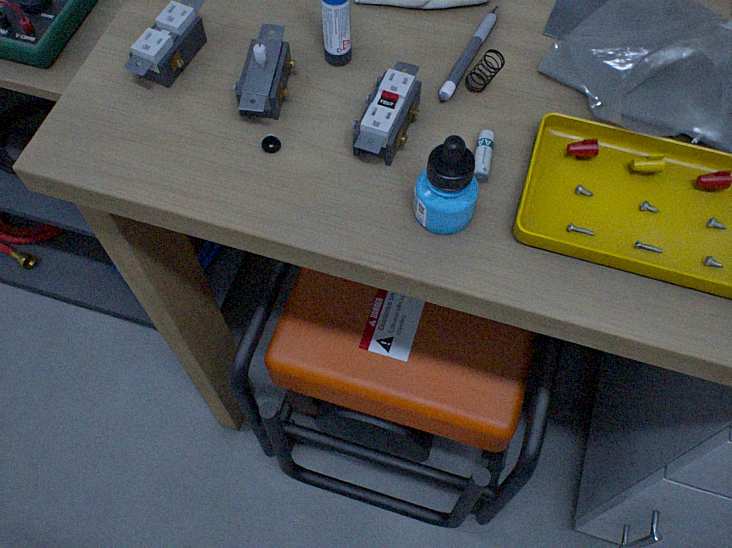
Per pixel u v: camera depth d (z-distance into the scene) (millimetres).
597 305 548
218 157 615
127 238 751
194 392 1447
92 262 1477
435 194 546
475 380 943
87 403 1435
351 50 664
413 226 582
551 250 564
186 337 993
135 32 686
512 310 554
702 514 942
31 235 1493
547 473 1372
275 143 609
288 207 590
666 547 1150
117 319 1524
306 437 1092
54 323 1519
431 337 972
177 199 593
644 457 958
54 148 619
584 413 1429
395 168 610
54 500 1344
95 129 629
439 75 661
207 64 667
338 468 1375
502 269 563
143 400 1438
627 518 1072
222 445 1395
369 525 1325
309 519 1329
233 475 1367
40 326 1516
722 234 576
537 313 546
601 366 1378
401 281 569
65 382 1456
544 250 571
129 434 1405
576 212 585
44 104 1215
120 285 1452
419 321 984
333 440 1089
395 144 601
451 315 988
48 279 1458
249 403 1013
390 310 991
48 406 1432
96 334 1507
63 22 796
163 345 1496
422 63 669
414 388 937
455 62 669
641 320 542
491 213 588
